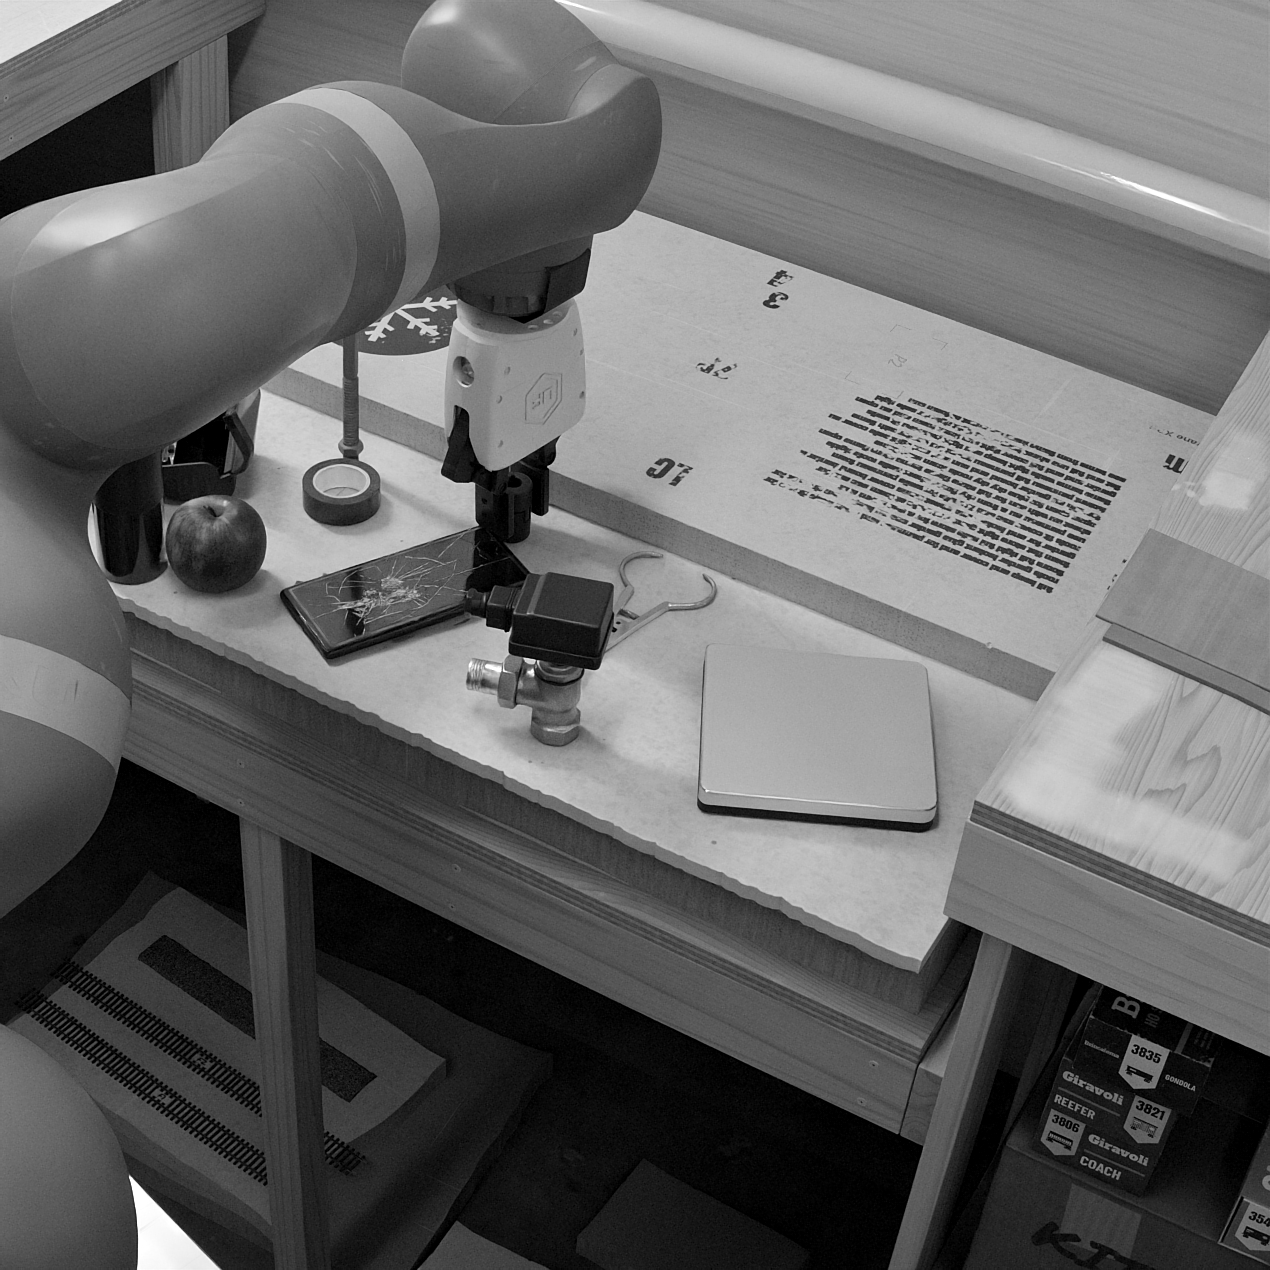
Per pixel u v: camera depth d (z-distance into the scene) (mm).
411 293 1203
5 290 981
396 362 1661
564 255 1368
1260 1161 1273
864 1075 1356
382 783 1459
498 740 1390
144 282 962
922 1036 1324
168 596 1474
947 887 1319
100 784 957
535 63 1281
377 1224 2086
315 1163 1857
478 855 1430
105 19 1823
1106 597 1278
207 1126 2120
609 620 1349
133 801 2557
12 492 1001
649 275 1789
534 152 1229
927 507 1568
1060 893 1145
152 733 1545
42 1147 861
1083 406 1689
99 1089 2145
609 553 1547
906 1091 1345
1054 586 1508
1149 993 1151
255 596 1481
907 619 1477
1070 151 1641
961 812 1370
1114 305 1756
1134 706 1207
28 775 919
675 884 1380
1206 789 1159
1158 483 1616
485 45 1279
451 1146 2167
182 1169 2095
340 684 1419
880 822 1349
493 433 1438
